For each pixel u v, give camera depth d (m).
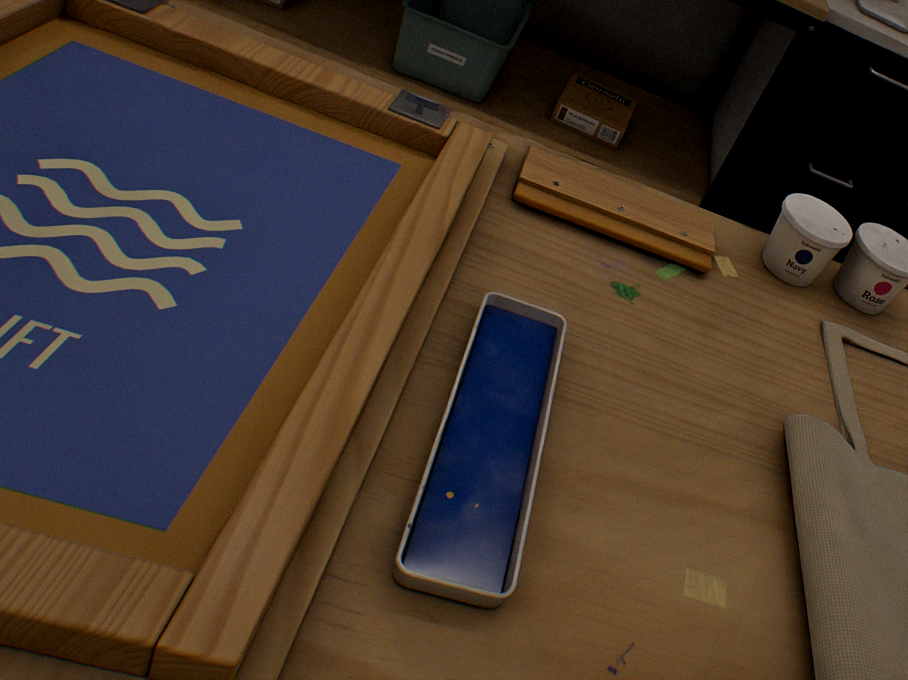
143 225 0.656
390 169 0.848
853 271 1.056
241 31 0.971
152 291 0.611
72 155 0.682
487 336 0.737
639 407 0.763
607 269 0.909
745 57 2.773
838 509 0.715
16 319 0.549
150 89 0.788
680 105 2.898
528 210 0.933
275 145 0.801
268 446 0.554
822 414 0.869
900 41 2.133
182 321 0.602
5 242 0.591
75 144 0.693
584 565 0.610
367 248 0.743
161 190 0.693
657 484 0.700
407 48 2.225
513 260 0.852
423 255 0.722
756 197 2.392
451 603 0.546
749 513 0.718
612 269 0.913
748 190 2.381
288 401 0.587
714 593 0.638
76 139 0.698
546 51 2.779
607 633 0.576
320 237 0.729
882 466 0.844
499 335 0.744
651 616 0.601
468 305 0.773
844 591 0.643
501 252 0.854
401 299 0.670
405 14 2.179
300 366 0.615
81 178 0.667
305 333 0.640
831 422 0.865
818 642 0.615
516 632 0.549
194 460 0.526
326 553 0.520
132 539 0.475
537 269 0.857
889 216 2.424
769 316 0.971
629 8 2.781
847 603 0.635
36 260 0.591
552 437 0.692
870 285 1.045
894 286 1.043
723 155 2.522
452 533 0.574
